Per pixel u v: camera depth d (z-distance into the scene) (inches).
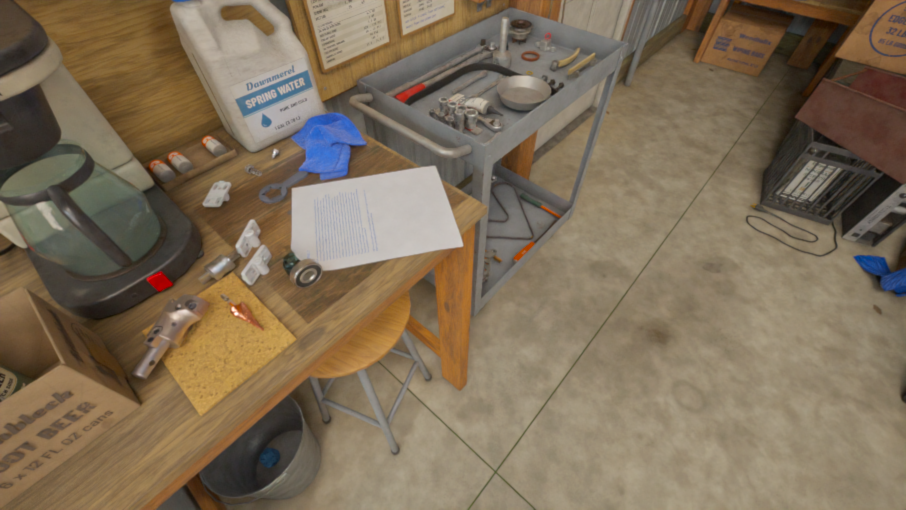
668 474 48.74
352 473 48.91
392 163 31.23
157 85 29.59
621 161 87.67
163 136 31.64
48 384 15.48
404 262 25.00
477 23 51.33
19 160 17.26
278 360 20.87
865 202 70.88
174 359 20.76
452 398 54.71
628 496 47.28
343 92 43.01
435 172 30.55
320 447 50.80
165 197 26.48
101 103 27.69
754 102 103.01
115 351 21.22
